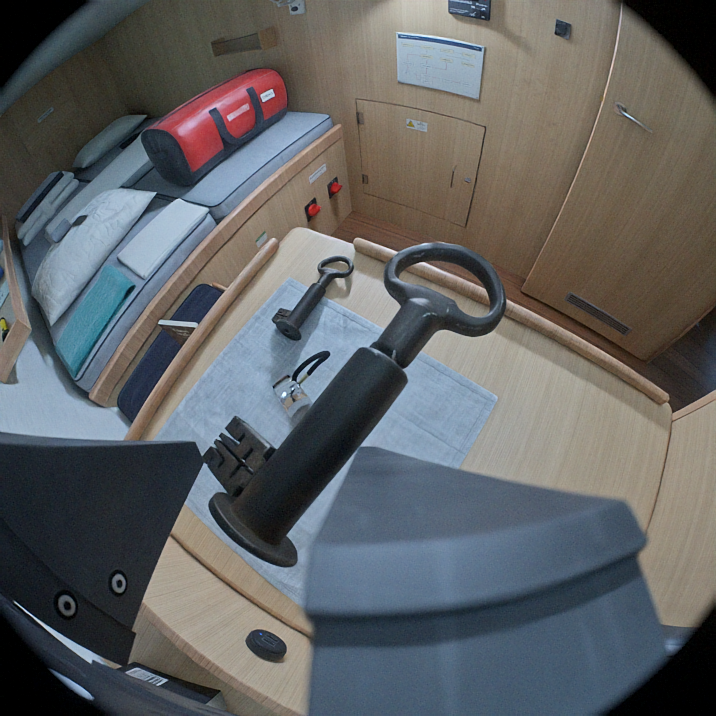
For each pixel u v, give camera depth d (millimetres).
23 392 516
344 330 426
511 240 1316
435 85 866
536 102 722
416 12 612
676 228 632
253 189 1044
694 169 423
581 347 371
